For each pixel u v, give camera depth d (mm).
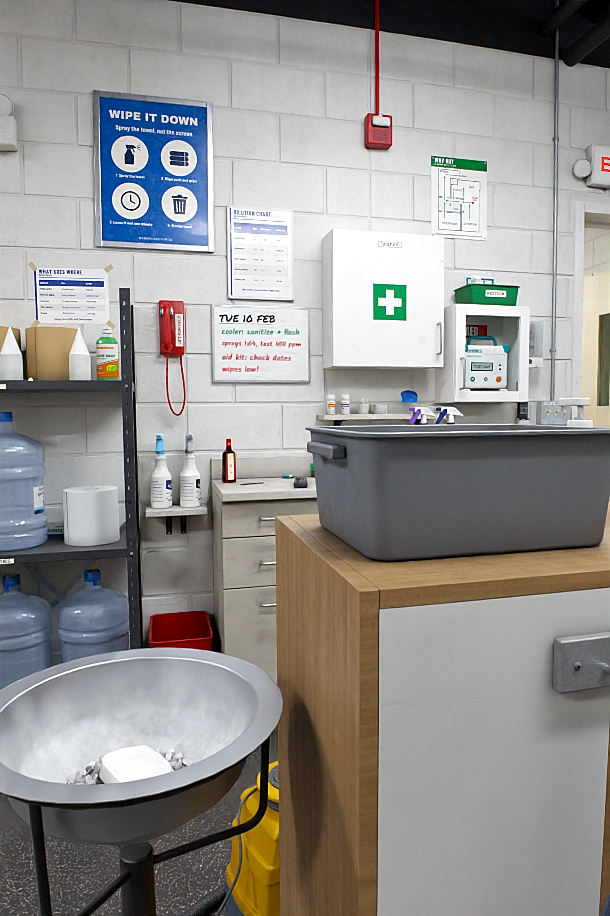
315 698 674
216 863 1590
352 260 2513
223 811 1803
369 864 537
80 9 2340
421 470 599
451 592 536
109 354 2347
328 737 625
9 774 538
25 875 1541
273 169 2566
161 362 2517
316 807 683
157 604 2587
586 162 2851
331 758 615
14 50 2296
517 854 574
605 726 587
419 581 541
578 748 582
